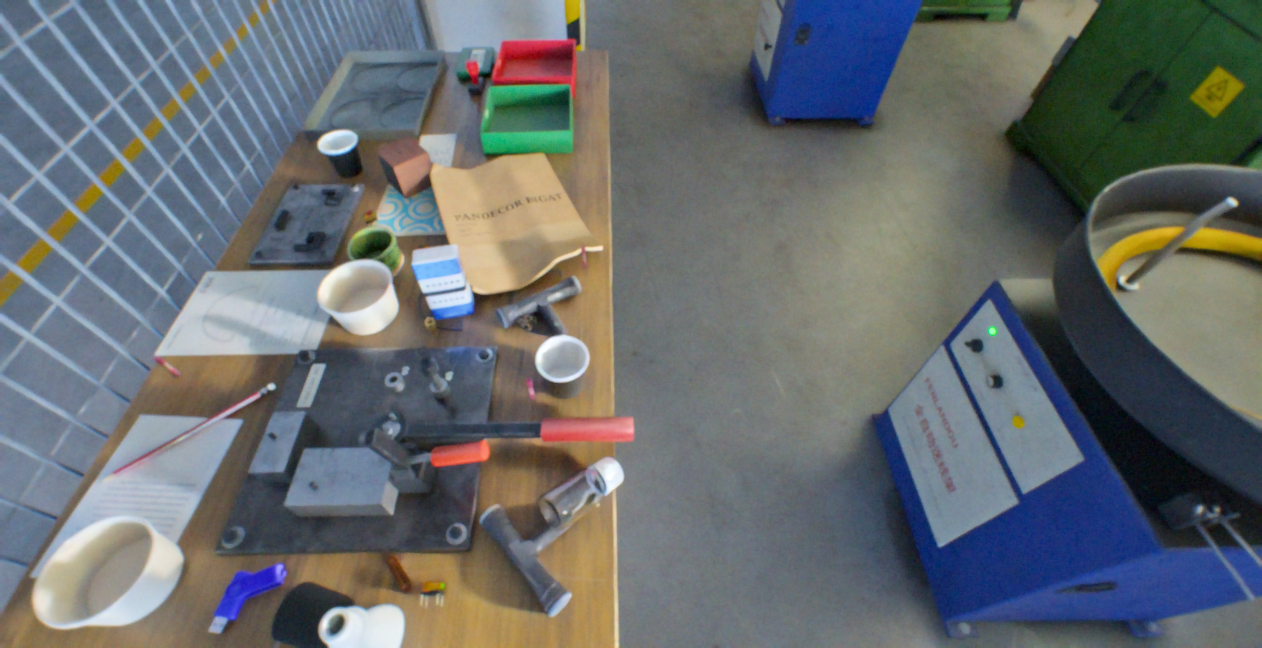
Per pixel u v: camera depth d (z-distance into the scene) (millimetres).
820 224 2028
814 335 1706
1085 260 780
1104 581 858
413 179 862
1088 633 1198
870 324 1734
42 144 2327
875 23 2112
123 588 513
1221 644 1185
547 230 810
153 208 2073
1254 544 717
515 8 1861
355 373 657
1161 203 944
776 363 1640
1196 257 912
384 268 709
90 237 1972
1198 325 822
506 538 526
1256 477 627
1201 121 1617
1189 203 941
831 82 2304
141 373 1610
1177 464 787
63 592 490
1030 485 932
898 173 2225
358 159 902
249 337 705
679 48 2894
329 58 2818
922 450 1248
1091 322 752
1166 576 833
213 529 554
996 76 2725
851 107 2399
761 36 2494
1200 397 637
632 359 1647
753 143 2350
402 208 861
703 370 1624
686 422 1517
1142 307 844
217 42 862
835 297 1804
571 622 503
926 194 2142
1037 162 2277
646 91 2615
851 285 1838
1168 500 754
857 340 1694
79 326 1718
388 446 507
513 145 937
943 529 1172
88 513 564
